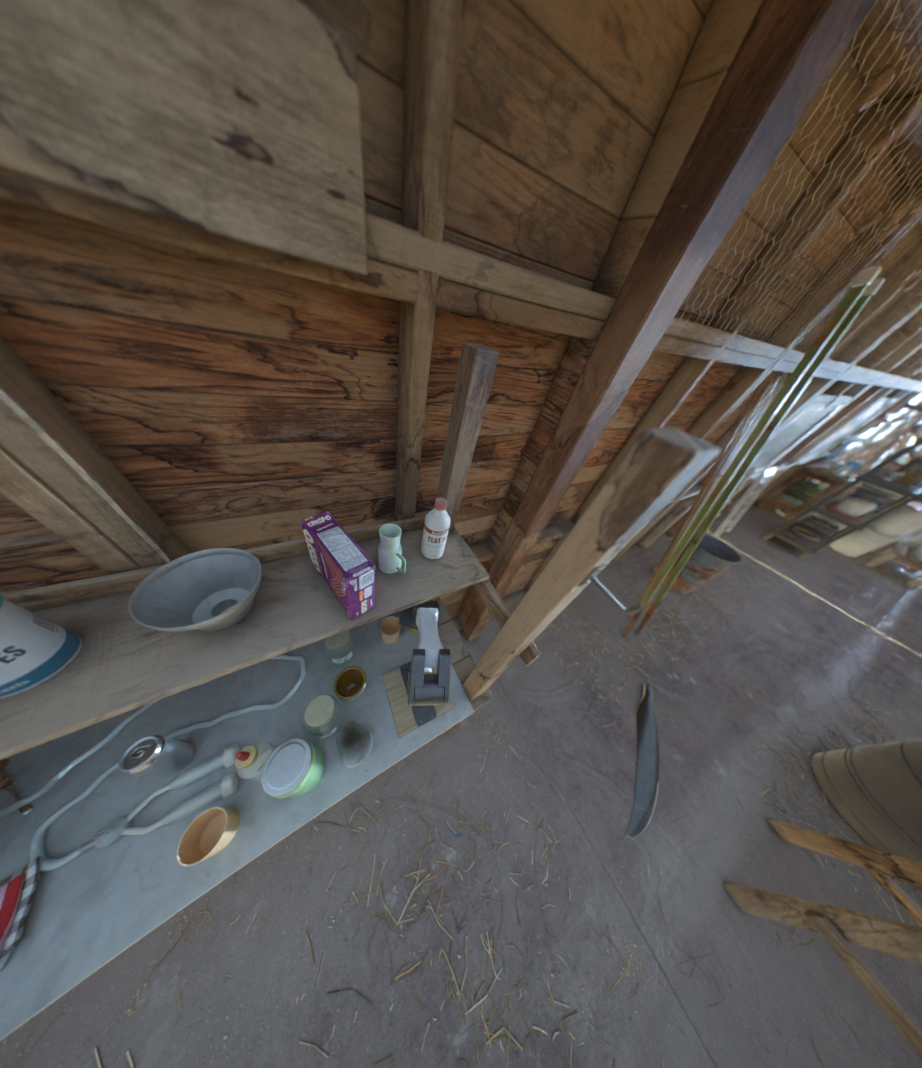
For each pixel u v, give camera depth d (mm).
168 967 905
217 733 758
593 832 1291
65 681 443
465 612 1777
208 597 542
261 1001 891
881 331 1662
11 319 359
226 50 260
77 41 236
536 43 405
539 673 1783
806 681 2155
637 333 617
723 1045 1004
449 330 594
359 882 1066
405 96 372
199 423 503
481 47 385
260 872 1045
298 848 1096
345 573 498
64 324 376
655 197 551
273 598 600
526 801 1318
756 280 890
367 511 840
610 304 642
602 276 653
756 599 2772
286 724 796
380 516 882
